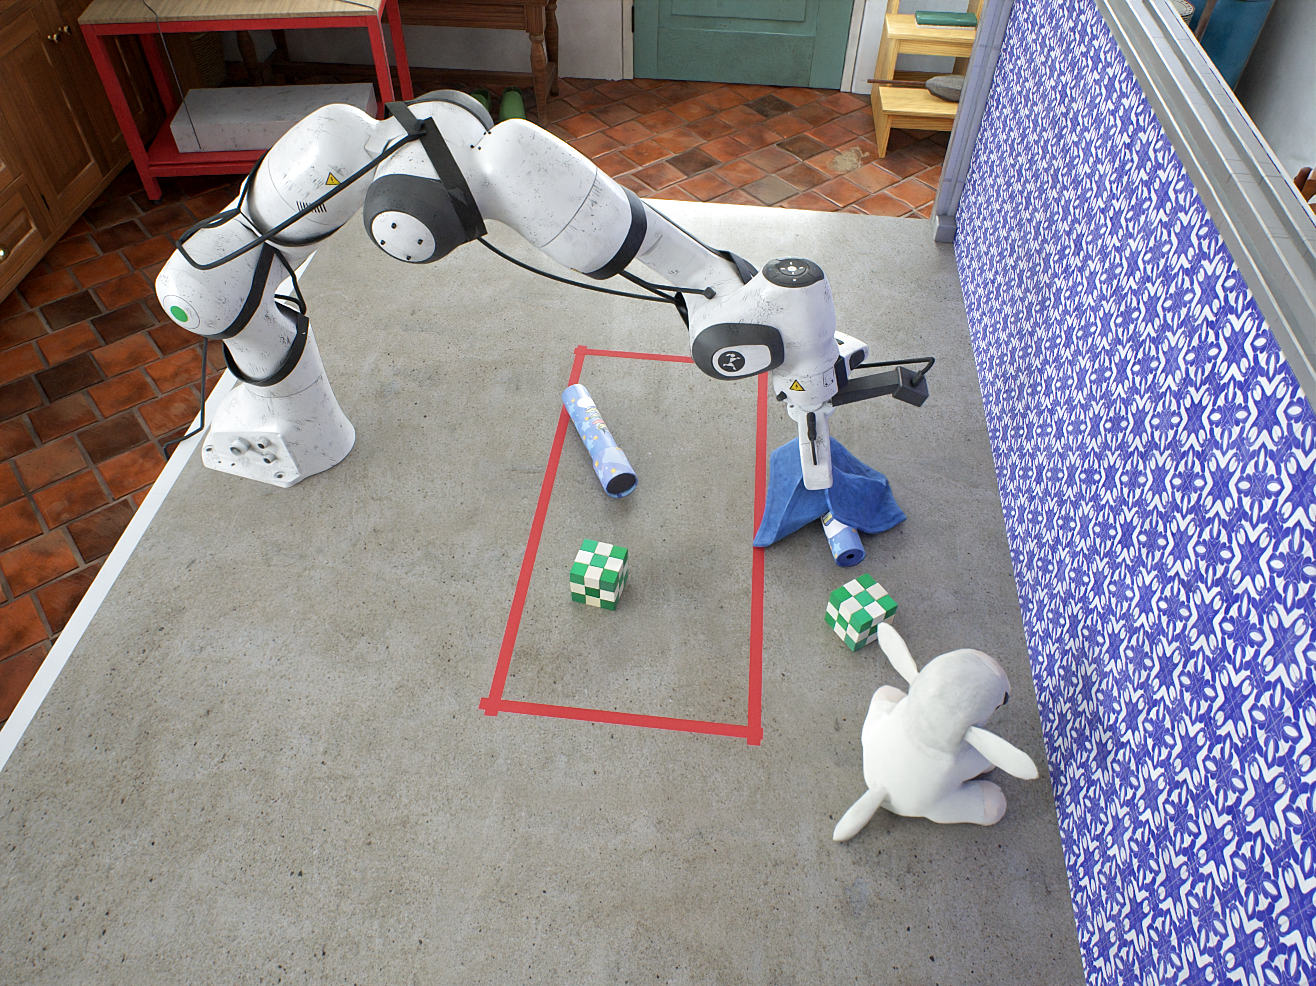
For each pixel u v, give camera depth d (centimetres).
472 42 397.7
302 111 327.7
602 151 362.1
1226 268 81.2
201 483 140.1
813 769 111.3
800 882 102.4
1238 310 78.7
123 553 131.5
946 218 185.5
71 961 95.5
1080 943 98.2
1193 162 80.5
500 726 114.4
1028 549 126.3
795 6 376.9
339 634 122.8
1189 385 86.1
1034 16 144.1
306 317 129.4
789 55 390.7
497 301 171.0
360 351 161.1
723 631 124.1
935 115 346.1
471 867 102.9
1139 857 87.3
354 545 132.7
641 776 110.4
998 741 93.5
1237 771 72.8
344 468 142.7
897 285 176.3
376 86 396.7
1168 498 88.3
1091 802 99.0
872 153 364.6
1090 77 118.0
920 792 102.1
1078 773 103.1
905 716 103.3
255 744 112.2
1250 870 69.8
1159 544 89.3
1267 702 69.8
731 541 134.3
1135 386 97.6
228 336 118.4
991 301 155.1
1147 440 93.7
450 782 109.5
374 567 130.2
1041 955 97.6
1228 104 82.0
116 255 311.7
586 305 170.6
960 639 123.8
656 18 384.5
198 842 104.1
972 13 349.0
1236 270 79.6
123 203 333.2
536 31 343.4
